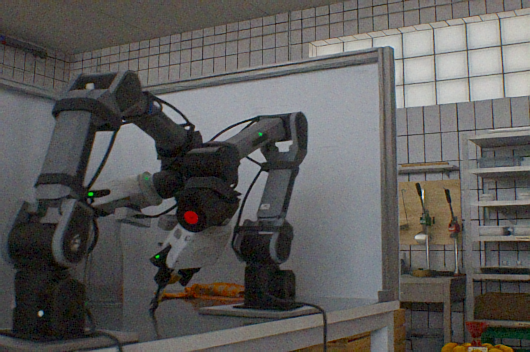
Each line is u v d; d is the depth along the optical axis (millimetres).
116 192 1147
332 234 1619
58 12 5636
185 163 1057
